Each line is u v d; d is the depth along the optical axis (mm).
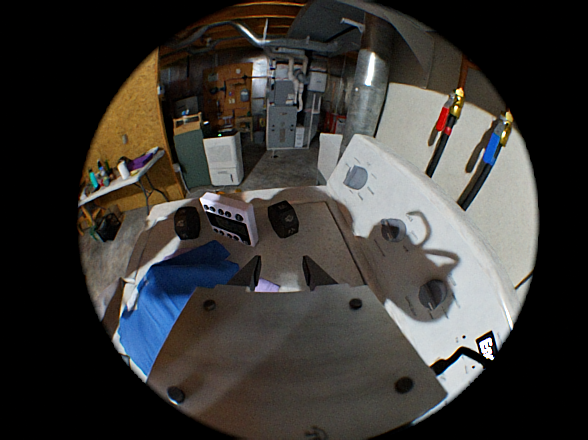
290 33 1042
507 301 63
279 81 2136
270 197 407
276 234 324
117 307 183
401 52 239
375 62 263
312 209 390
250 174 2208
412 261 210
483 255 113
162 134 1052
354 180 322
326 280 106
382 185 281
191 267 207
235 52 1835
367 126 412
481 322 87
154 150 1006
